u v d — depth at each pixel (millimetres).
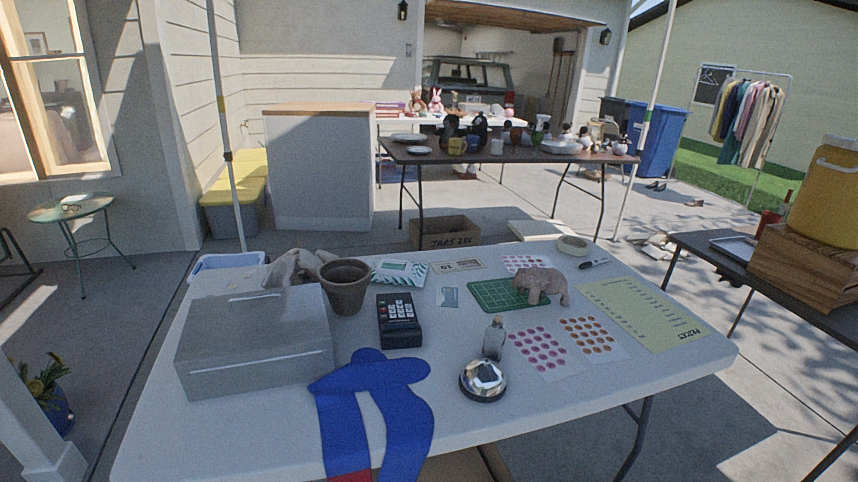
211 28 1638
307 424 552
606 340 763
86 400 1330
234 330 604
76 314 1803
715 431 1357
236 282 894
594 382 656
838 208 874
